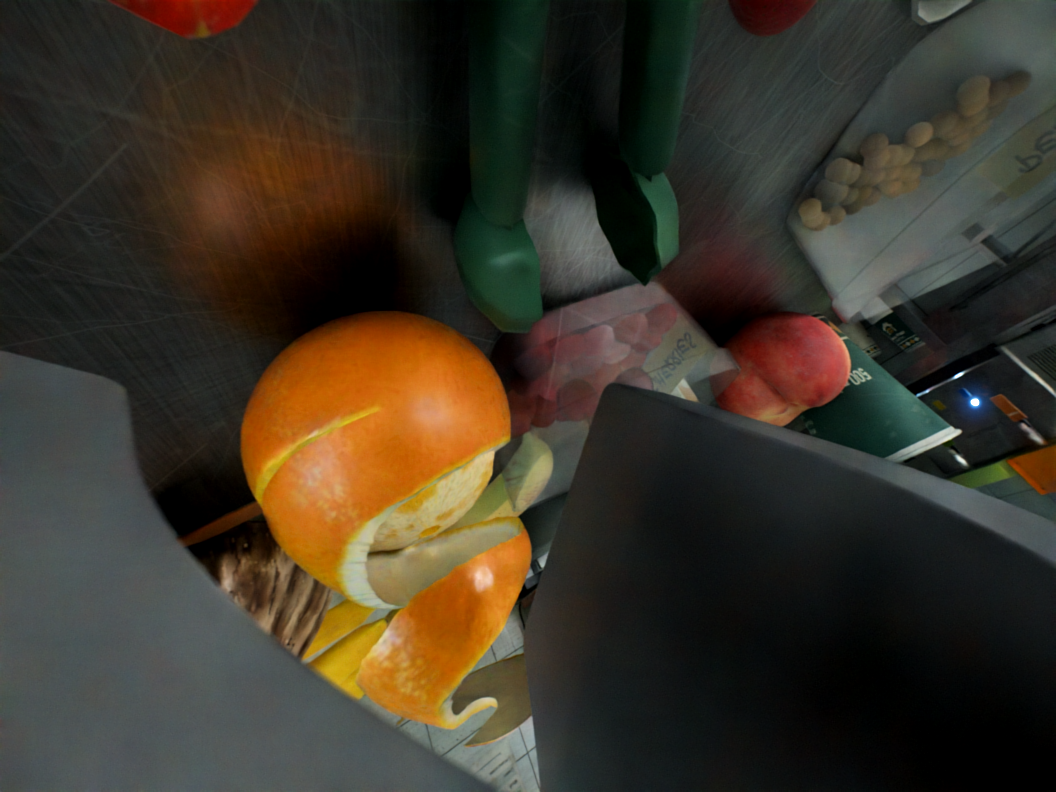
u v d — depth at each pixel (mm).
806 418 462
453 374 150
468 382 153
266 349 175
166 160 115
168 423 186
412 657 125
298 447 136
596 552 89
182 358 163
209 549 264
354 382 138
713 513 69
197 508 247
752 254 299
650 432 79
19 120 103
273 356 180
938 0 153
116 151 111
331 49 111
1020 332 1765
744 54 166
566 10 127
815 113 212
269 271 149
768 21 128
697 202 223
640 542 77
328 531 138
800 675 60
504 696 146
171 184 120
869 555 55
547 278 216
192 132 113
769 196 250
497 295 142
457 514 164
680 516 72
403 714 135
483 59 102
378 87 120
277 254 145
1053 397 1577
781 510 62
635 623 78
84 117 105
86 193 115
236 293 151
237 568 265
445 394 145
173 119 110
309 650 523
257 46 106
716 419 69
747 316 396
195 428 195
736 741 66
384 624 574
